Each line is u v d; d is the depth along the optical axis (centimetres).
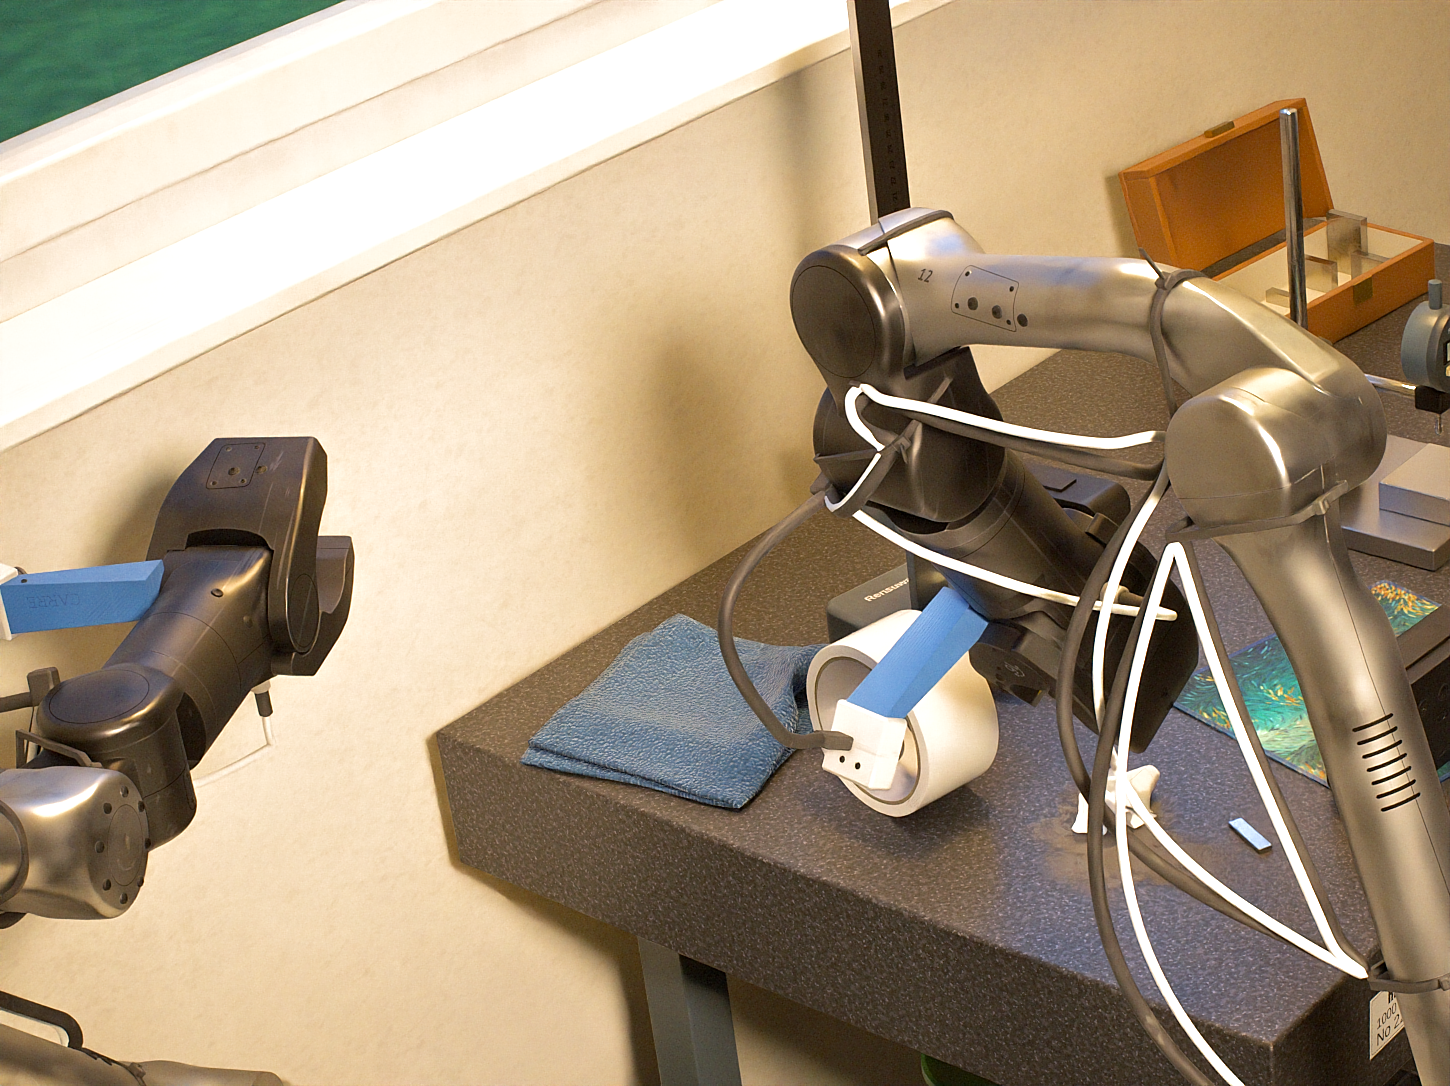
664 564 212.1
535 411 199.0
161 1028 186.4
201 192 187.2
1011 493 142.5
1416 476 200.4
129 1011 184.1
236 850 187.9
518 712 193.9
